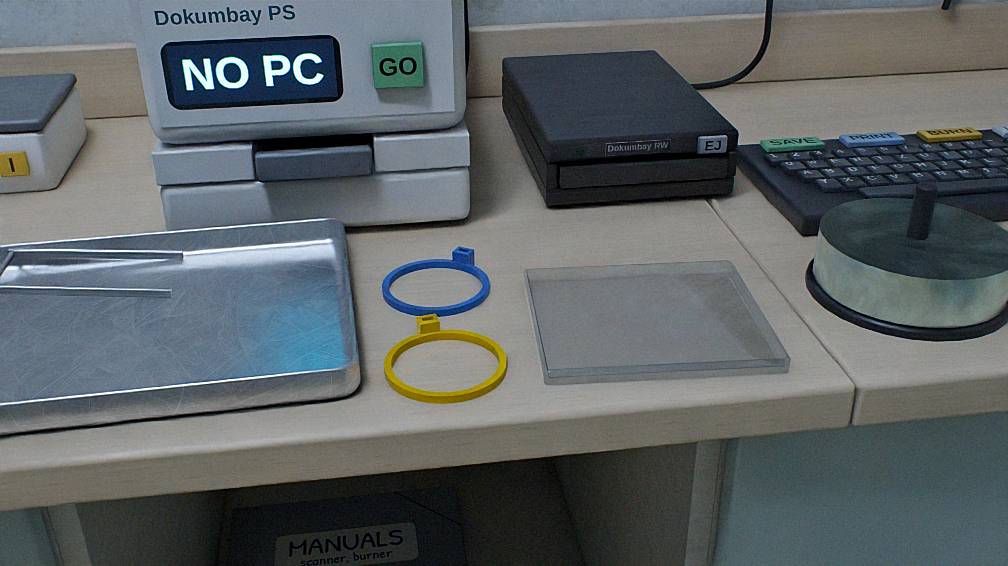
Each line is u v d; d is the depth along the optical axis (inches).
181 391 21.07
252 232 28.00
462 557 39.30
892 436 24.17
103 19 37.34
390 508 41.84
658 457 28.01
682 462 25.77
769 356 23.37
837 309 24.89
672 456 26.63
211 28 25.80
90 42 37.66
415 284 26.60
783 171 31.47
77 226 29.97
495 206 30.97
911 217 25.04
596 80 34.65
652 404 21.78
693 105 32.23
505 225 29.76
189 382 22.37
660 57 37.05
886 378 22.53
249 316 24.90
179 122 26.82
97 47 37.22
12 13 36.78
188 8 25.48
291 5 25.81
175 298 25.74
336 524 41.02
